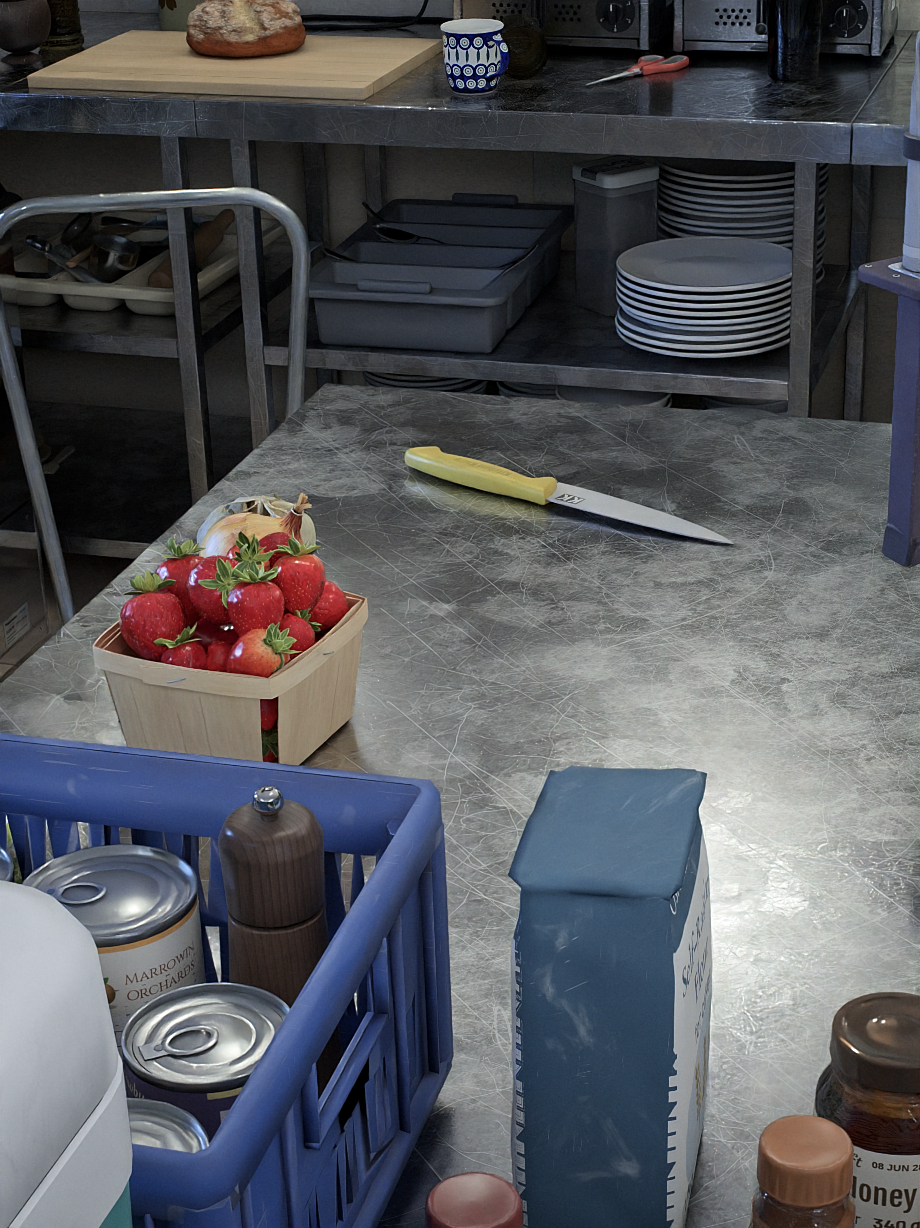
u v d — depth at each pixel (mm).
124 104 3323
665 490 1863
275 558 1485
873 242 3739
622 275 3348
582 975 961
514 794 1414
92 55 3516
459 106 3189
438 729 1496
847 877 1313
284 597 1435
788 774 1426
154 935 1057
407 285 3327
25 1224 609
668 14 3537
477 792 1418
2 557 3499
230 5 3439
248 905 1034
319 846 1036
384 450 1968
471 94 3249
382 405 2072
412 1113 1088
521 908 955
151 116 3318
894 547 1411
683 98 3189
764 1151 929
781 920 1275
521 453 1950
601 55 3480
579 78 3333
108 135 4070
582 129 3134
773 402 3596
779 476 1883
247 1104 858
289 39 3457
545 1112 990
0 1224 596
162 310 3588
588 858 963
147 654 1436
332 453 1965
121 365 4255
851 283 3647
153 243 3719
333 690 1464
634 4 3420
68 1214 634
